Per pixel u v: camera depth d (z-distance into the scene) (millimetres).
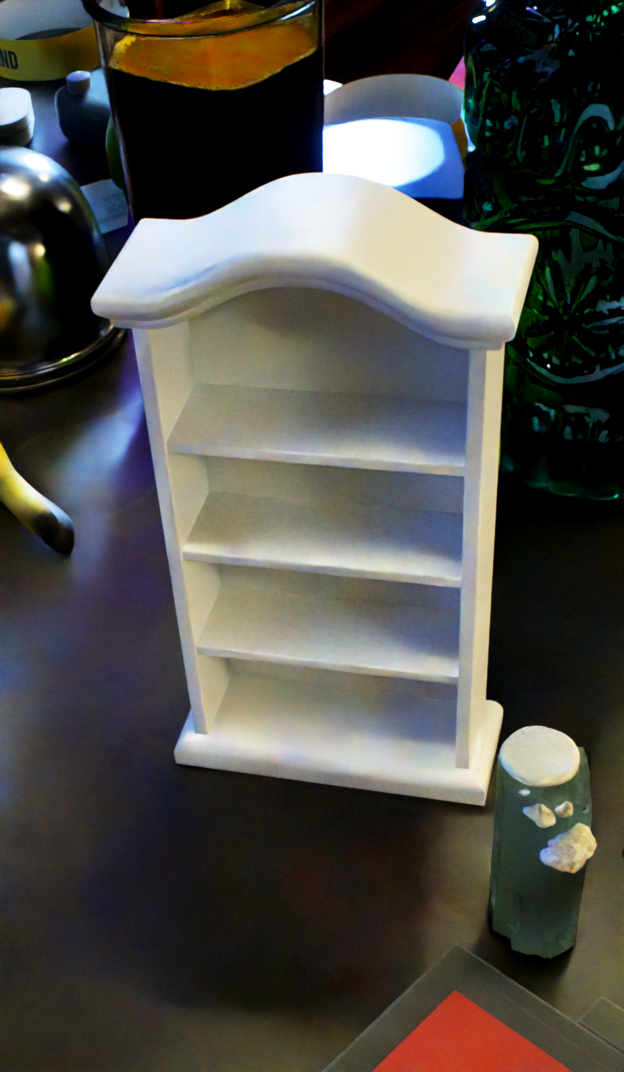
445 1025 326
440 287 290
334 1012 352
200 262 299
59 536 470
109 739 420
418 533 354
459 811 390
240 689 416
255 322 333
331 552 352
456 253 299
